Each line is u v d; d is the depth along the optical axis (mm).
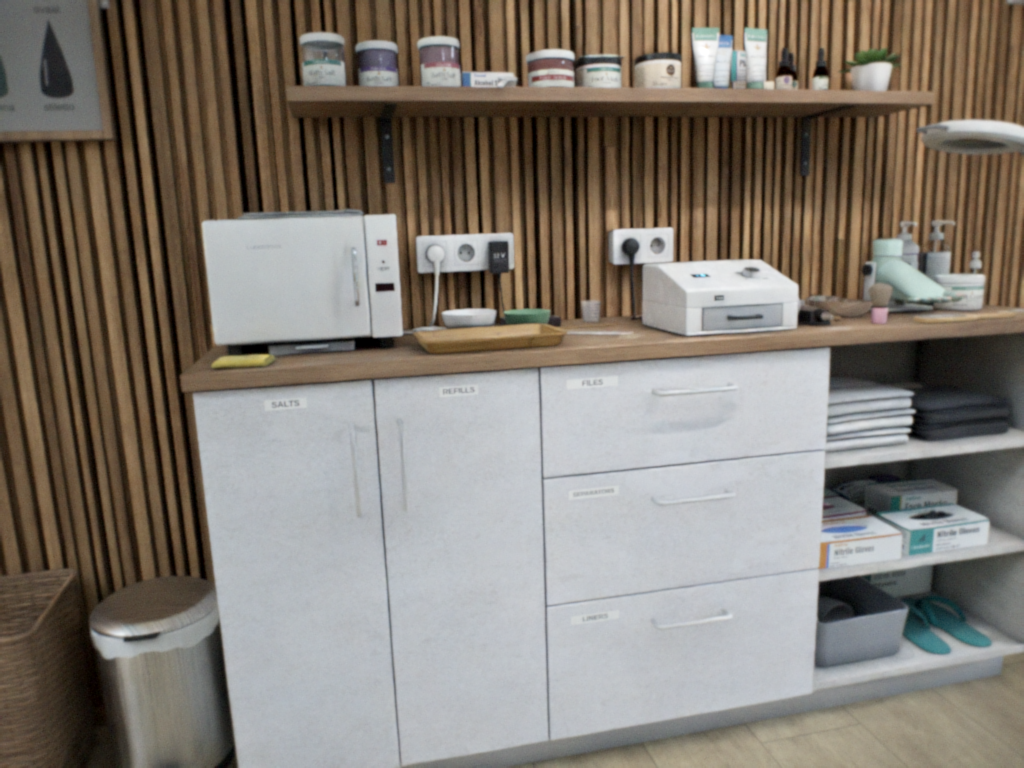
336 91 1443
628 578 1487
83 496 1682
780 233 1931
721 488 1495
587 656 1500
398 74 1670
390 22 1644
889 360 2035
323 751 1416
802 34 1831
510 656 1463
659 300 1559
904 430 1650
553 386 1381
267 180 1634
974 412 1685
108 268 1599
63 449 1655
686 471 1471
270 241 1344
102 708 1760
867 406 1610
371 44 1524
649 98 1574
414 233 1725
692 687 1567
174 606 1518
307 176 1679
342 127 1664
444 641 1427
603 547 1463
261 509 1308
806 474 1531
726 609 1543
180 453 1700
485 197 1745
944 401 1699
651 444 1444
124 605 1520
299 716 1393
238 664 1350
